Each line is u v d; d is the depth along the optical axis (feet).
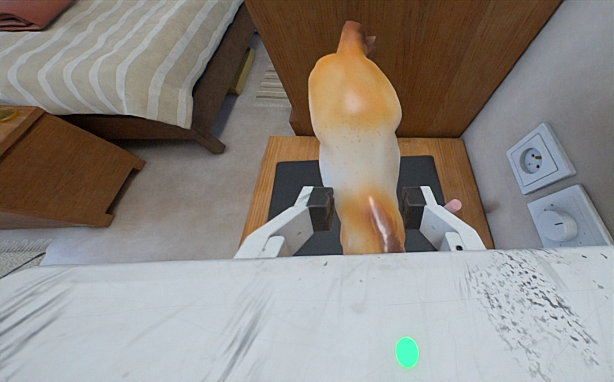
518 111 1.071
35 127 2.474
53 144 2.617
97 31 2.825
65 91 2.477
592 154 0.726
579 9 0.767
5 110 2.359
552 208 0.849
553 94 0.873
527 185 0.980
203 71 3.424
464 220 1.318
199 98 3.432
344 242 0.364
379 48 0.957
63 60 2.506
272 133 4.353
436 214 0.288
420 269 0.185
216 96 3.830
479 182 1.434
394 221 0.330
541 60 0.931
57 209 2.649
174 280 0.165
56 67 2.431
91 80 2.463
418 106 1.329
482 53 1.012
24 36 2.629
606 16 0.682
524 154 1.006
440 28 0.891
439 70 1.088
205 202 3.529
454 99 1.291
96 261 2.970
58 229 3.106
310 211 0.295
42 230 3.077
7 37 2.575
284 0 0.765
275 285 0.166
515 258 0.203
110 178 3.205
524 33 0.934
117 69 2.500
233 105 4.594
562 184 0.836
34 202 2.464
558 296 0.172
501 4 0.821
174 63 2.957
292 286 0.166
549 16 0.874
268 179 1.305
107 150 3.169
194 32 3.296
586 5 0.743
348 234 0.341
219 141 3.905
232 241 3.288
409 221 0.325
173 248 3.152
